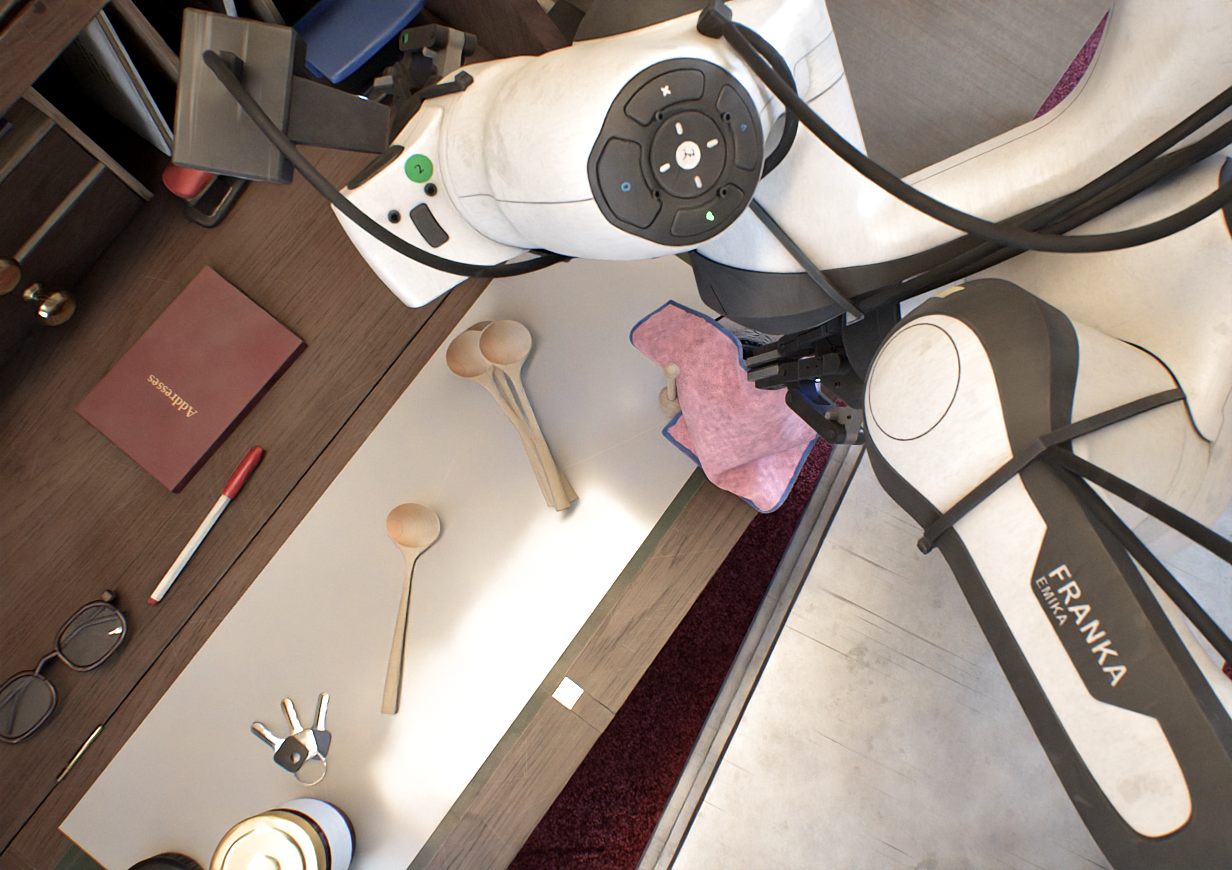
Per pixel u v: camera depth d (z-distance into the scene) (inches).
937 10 41.84
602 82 14.84
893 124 50.71
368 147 19.09
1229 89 13.89
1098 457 15.92
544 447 32.38
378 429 33.76
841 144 13.54
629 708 60.06
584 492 33.24
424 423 33.78
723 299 19.73
